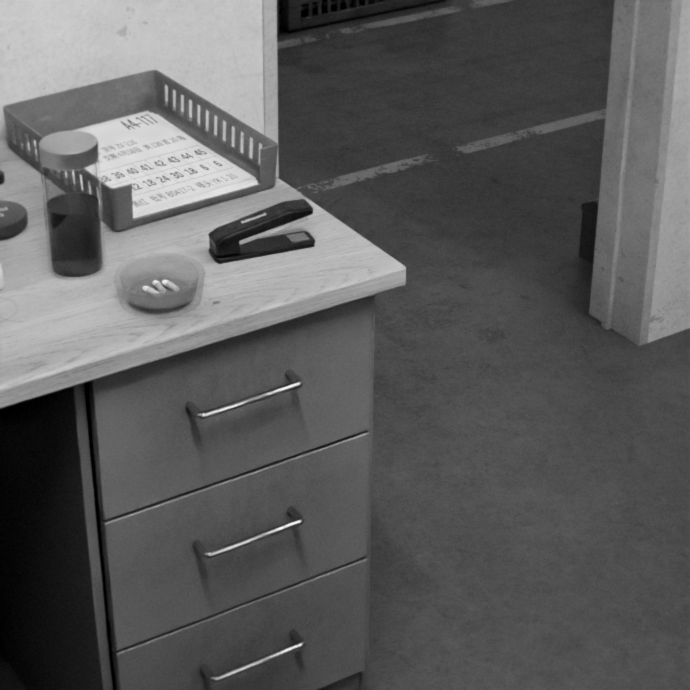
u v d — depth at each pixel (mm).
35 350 1908
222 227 2100
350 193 4058
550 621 2678
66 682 2320
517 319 3529
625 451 3102
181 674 2220
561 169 4193
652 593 2739
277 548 2215
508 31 5074
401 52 4903
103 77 2484
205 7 2527
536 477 3029
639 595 2735
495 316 3540
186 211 2218
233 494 2130
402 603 2717
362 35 5027
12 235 2152
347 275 2070
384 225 3909
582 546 2851
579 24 5141
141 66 2512
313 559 2262
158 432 2018
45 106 2413
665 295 3415
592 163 4227
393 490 2992
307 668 2353
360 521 2280
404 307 3570
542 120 4466
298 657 2332
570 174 4167
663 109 3171
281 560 2229
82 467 2001
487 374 3337
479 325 3506
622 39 3212
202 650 2222
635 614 2692
